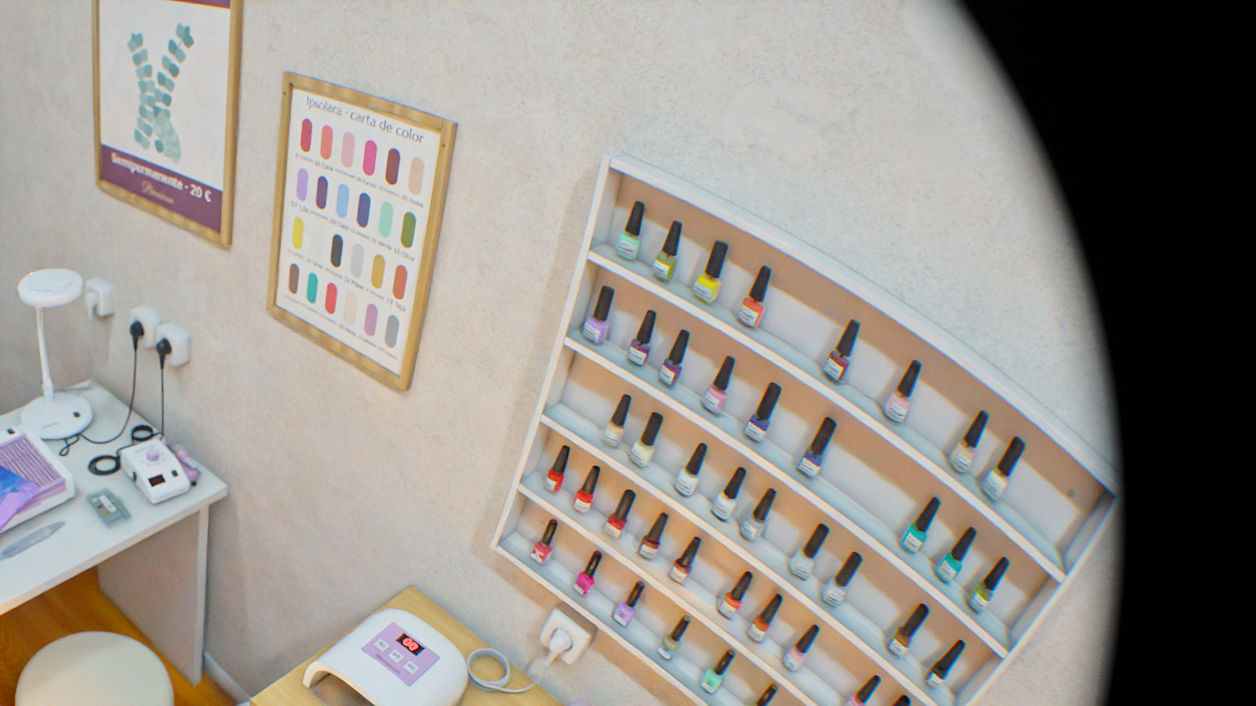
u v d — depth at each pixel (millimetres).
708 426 839
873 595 755
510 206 994
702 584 980
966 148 465
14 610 2527
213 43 1260
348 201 1210
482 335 1135
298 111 1197
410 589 1469
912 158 526
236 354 1632
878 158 561
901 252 586
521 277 1034
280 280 1420
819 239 666
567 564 1174
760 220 705
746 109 666
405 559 1489
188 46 1310
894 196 565
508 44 867
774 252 717
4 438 1781
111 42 1467
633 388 959
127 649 1785
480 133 973
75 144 1749
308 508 1663
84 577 2642
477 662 1346
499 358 1128
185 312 1707
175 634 2281
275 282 1424
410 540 1456
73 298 1633
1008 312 496
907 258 582
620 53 755
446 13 910
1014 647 553
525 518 1208
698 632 1012
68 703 1669
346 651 1244
